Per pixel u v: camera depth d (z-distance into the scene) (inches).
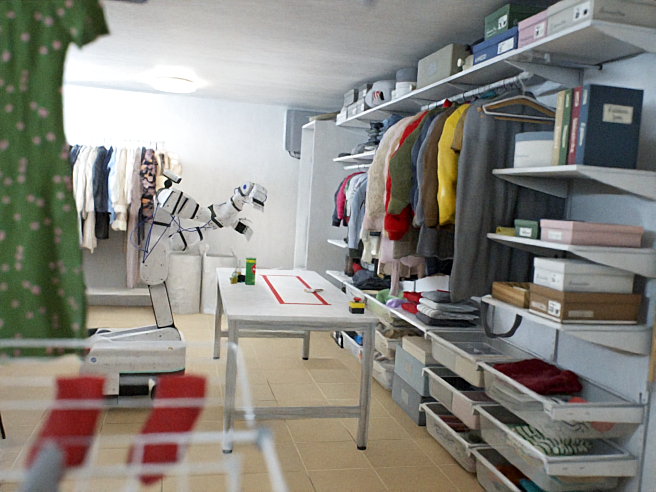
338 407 126.18
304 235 255.82
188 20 138.82
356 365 190.66
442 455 126.88
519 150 103.21
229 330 118.77
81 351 56.80
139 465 45.98
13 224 54.62
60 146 55.30
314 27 137.97
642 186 89.41
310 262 232.61
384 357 176.12
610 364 102.12
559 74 111.44
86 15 55.17
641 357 95.38
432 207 119.97
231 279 155.78
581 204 111.33
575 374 105.21
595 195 107.66
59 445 43.95
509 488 109.27
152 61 187.86
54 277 56.50
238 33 147.56
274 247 272.07
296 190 271.82
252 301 133.46
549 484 100.10
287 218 272.13
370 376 125.71
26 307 55.26
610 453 101.19
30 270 54.94
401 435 136.27
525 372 110.37
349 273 217.14
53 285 56.51
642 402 93.87
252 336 188.78
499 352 131.50
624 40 86.41
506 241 112.28
